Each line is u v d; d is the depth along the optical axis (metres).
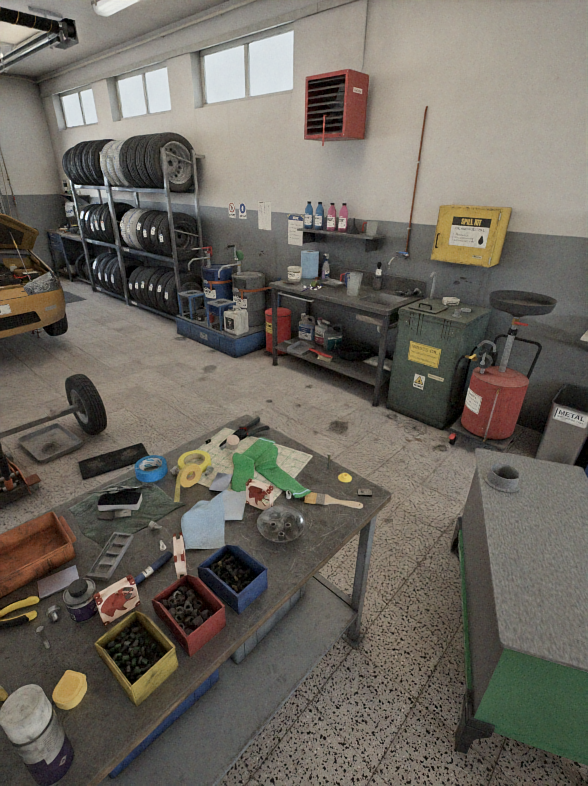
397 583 2.065
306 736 1.493
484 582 1.505
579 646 1.142
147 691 0.856
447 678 1.673
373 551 2.241
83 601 0.976
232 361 4.542
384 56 3.198
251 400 3.749
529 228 2.915
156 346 4.916
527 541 1.474
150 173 4.736
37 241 8.089
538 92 2.634
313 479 1.495
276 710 1.384
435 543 2.296
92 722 0.821
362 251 3.907
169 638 0.973
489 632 1.343
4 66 5.414
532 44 2.577
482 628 1.432
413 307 3.209
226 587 1.013
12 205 7.611
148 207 6.189
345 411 3.592
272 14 3.734
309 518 1.323
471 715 1.369
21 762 0.764
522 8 2.553
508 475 1.793
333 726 1.522
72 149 5.948
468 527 1.953
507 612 1.230
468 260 3.065
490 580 1.431
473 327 3.052
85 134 6.758
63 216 8.277
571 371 3.031
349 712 1.562
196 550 1.204
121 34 4.996
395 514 2.491
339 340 4.241
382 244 3.740
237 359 4.594
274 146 4.208
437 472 2.856
